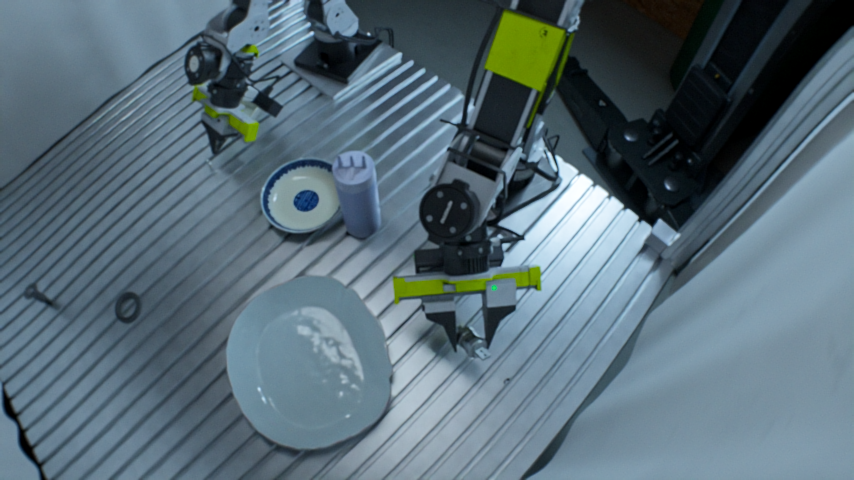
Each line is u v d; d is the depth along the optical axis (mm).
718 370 307
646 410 405
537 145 763
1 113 738
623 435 420
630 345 1441
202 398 641
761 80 1164
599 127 1701
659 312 668
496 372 679
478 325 713
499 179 521
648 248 784
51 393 617
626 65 2087
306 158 815
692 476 225
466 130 546
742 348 290
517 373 690
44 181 825
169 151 861
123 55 897
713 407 278
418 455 619
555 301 734
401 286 582
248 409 608
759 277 373
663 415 358
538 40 478
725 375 291
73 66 808
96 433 595
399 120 902
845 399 158
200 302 715
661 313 653
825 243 270
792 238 341
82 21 763
